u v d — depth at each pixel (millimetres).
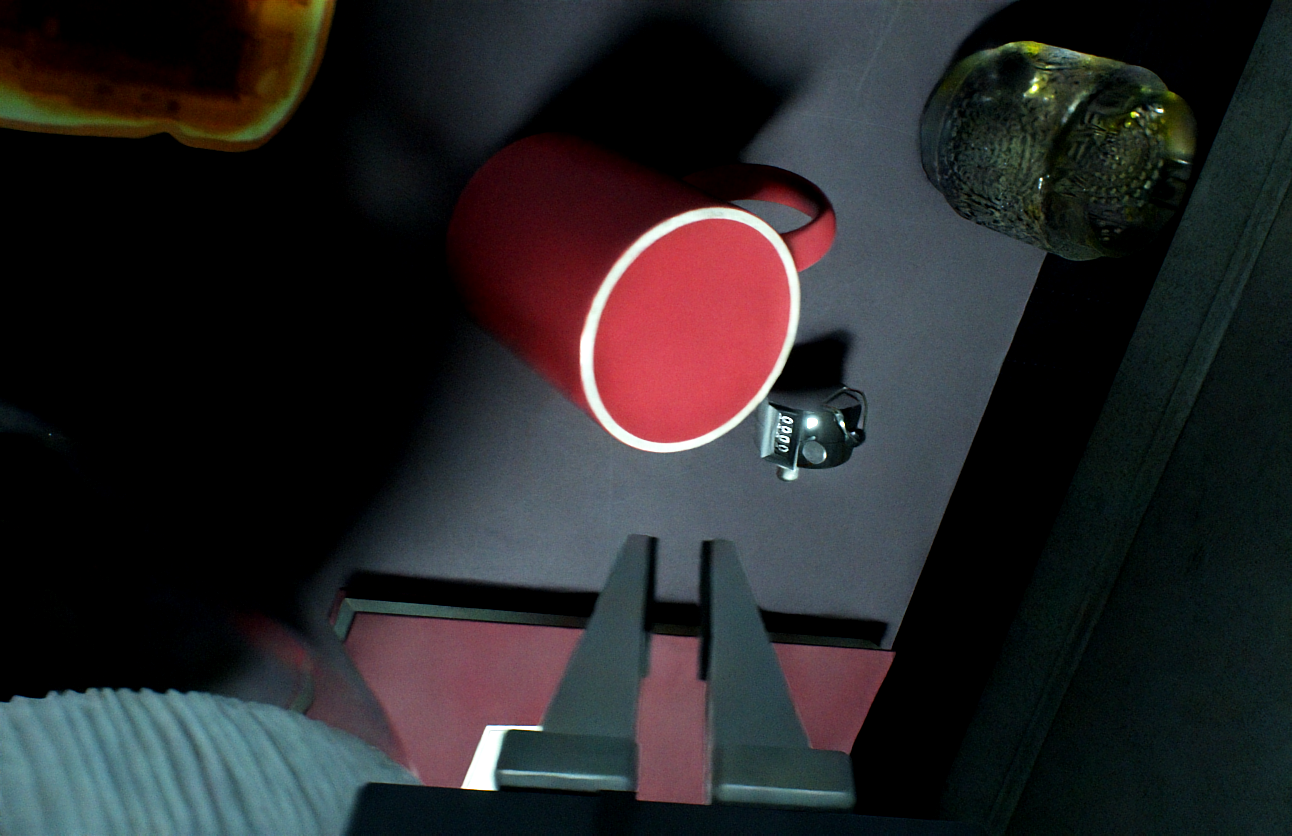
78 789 189
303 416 434
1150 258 2203
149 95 347
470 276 423
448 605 498
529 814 175
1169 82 2042
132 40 340
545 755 190
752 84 482
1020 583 2385
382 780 235
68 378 386
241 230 397
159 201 380
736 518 571
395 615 466
